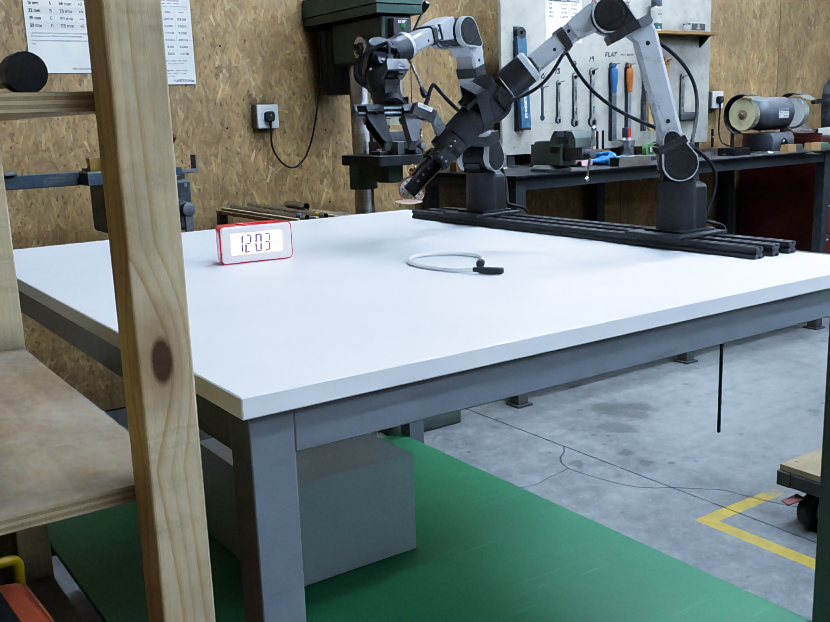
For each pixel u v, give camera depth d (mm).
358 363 964
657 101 1640
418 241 1884
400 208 3872
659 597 1694
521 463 3006
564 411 3510
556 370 1098
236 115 3405
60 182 2638
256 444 886
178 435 750
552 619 1633
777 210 4879
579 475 2890
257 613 932
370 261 1644
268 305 1284
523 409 3551
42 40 2992
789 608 2087
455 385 1014
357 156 3232
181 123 3294
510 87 1662
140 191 702
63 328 1422
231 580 1813
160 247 718
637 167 3686
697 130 4540
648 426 3312
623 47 4175
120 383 3313
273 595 923
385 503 1858
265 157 3495
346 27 3304
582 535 1952
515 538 1949
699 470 2896
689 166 1637
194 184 3355
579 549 1890
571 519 2030
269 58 3444
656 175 3821
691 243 1616
